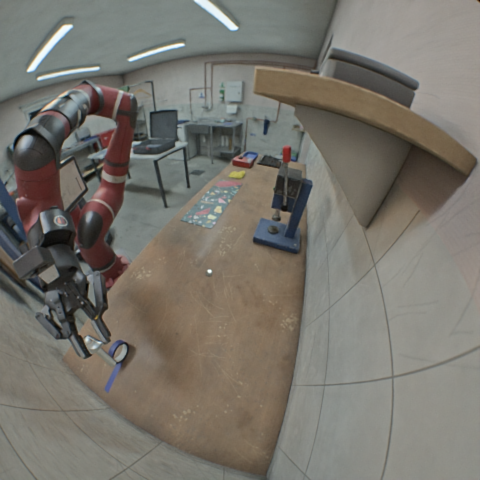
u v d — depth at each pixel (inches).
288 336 16.62
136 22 29.78
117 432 6.73
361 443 3.25
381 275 7.04
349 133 6.54
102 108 13.44
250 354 15.23
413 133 2.78
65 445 2.59
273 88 3.54
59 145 6.64
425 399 2.17
